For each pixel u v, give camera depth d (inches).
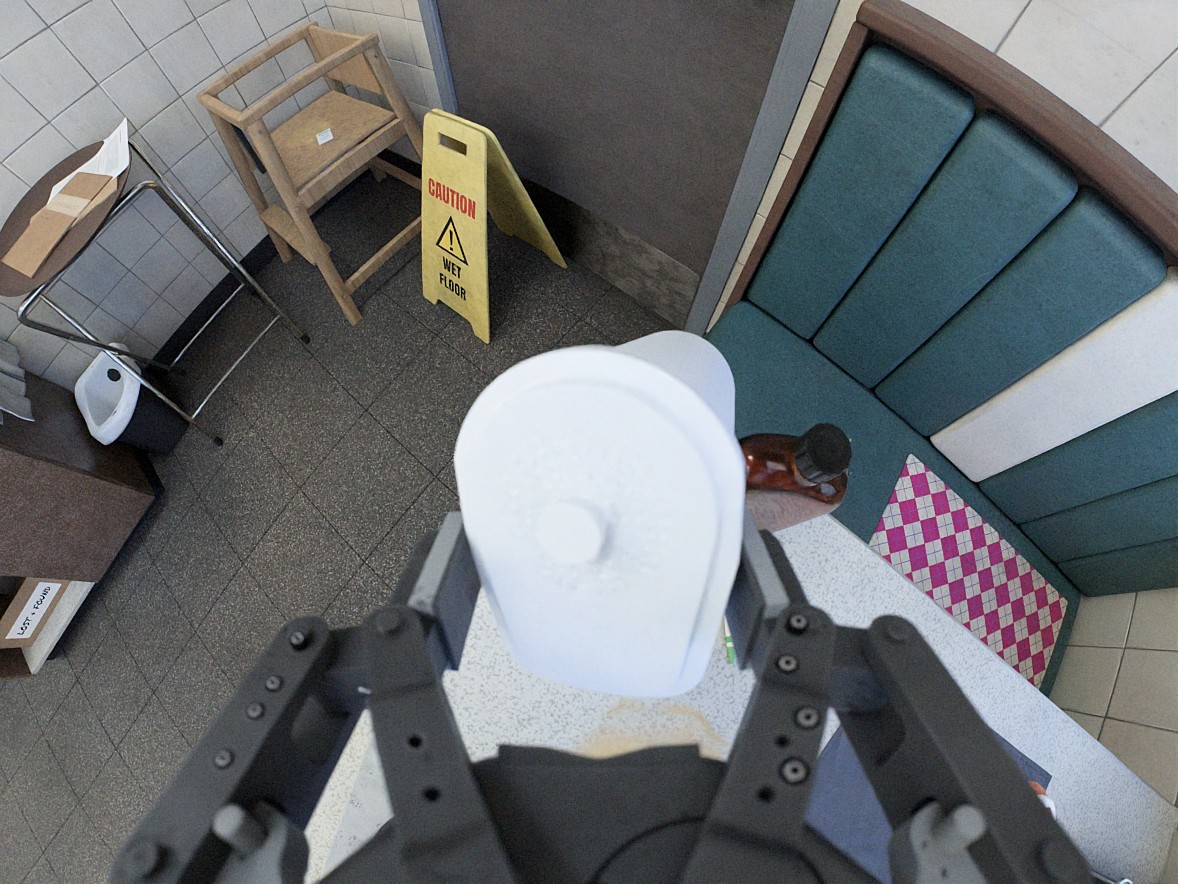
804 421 31.19
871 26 13.47
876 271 24.09
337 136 38.96
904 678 2.53
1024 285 17.29
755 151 27.35
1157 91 9.15
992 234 16.94
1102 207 12.25
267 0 31.60
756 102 24.63
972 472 28.74
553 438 3.65
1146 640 19.74
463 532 4.36
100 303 36.81
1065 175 12.68
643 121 31.89
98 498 33.98
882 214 21.00
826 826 13.23
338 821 12.93
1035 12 10.43
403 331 53.35
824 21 16.91
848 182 21.01
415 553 4.28
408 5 32.05
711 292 43.22
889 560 27.88
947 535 28.41
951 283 20.73
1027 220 15.04
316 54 37.01
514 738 14.65
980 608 26.51
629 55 27.01
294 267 56.95
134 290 40.20
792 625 3.07
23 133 21.25
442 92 41.30
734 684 15.44
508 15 28.85
